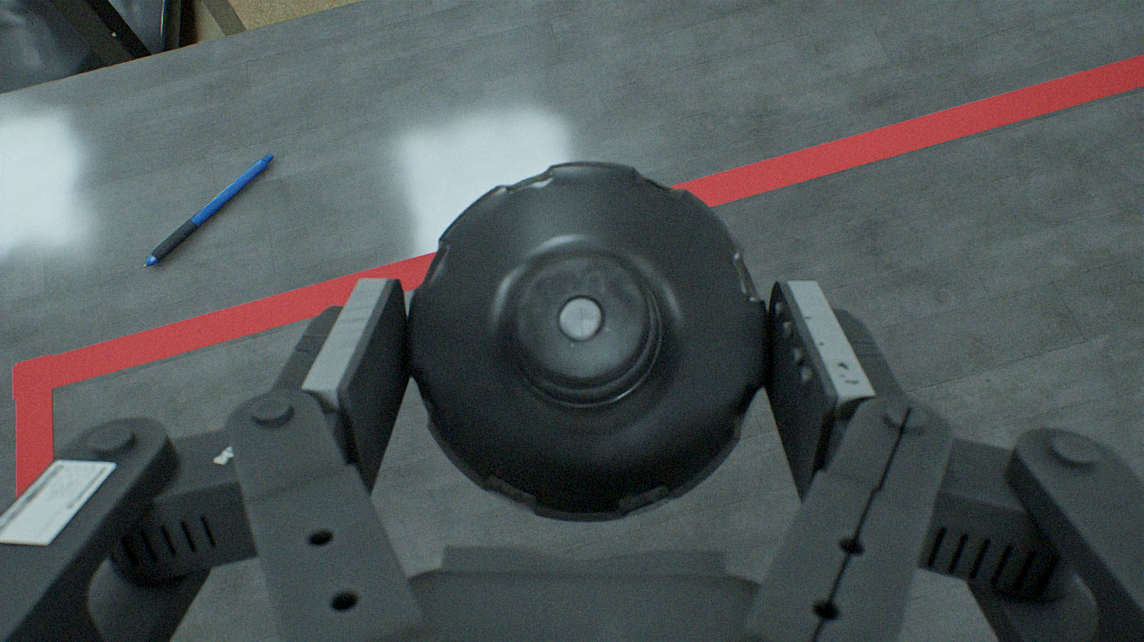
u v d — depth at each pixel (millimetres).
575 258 120
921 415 102
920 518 82
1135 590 80
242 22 1091
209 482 102
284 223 671
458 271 142
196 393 621
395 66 723
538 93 700
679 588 82
